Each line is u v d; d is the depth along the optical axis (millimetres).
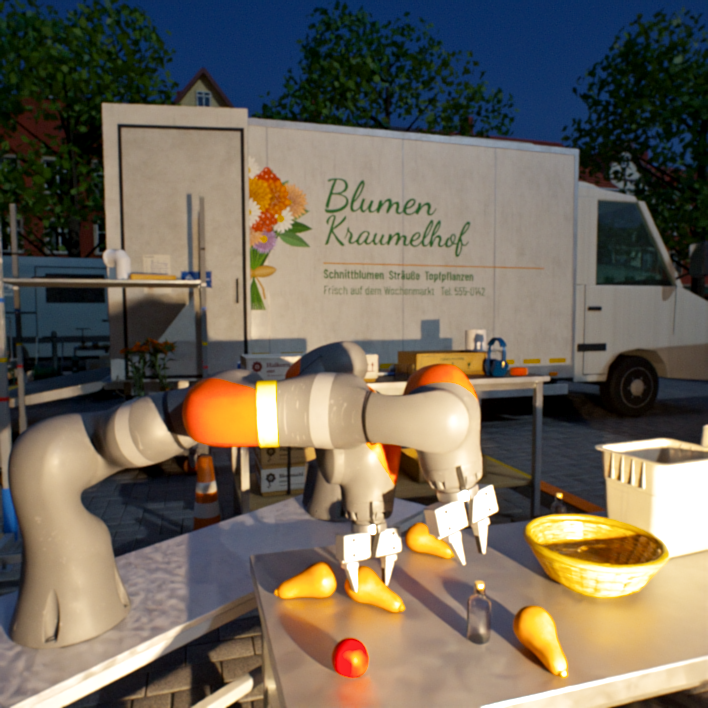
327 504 1732
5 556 1899
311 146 4522
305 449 2631
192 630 1148
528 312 5183
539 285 5197
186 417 924
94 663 999
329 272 4634
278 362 2375
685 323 5811
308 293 4597
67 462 1056
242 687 1259
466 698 765
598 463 3948
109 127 4029
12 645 1056
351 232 4662
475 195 4954
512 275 5110
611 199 5490
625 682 811
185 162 4112
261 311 4501
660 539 1093
